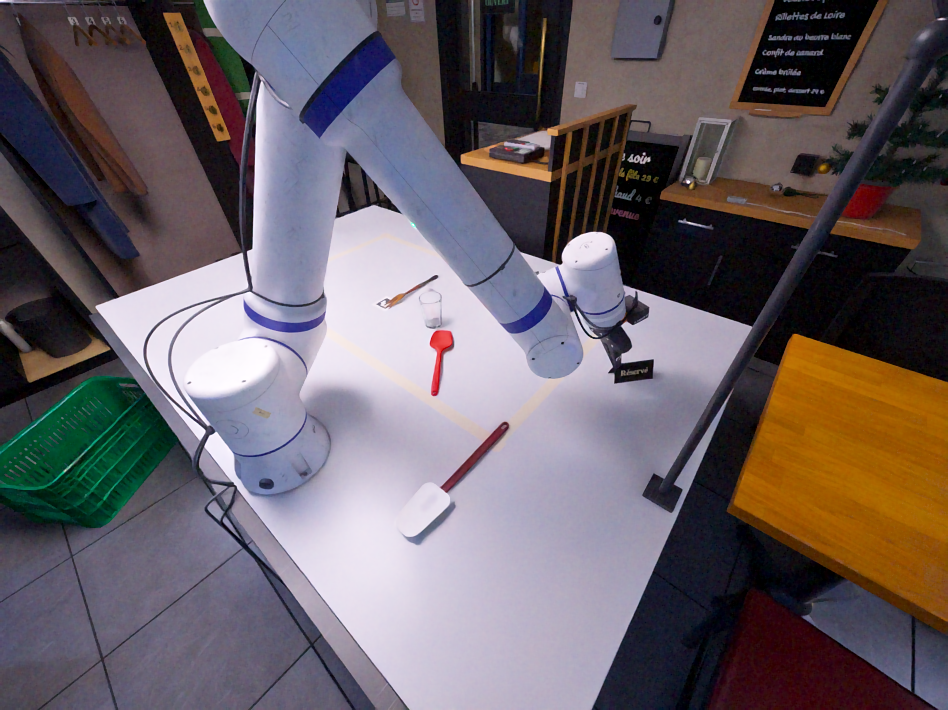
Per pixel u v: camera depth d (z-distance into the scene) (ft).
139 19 6.718
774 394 3.079
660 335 3.787
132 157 7.630
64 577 4.472
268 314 2.361
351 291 4.603
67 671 3.800
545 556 2.235
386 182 1.525
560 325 2.064
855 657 2.540
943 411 2.900
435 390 3.256
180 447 5.857
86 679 3.749
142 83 7.303
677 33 6.270
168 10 5.888
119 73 7.031
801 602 3.755
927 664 3.658
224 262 5.297
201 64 6.517
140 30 6.934
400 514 2.398
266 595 4.268
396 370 3.503
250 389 2.103
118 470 5.515
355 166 11.304
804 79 5.578
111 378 5.646
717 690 2.442
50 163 5.633
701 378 3.315
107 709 3.575
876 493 2.417
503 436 2.900
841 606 4.037
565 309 2.288
